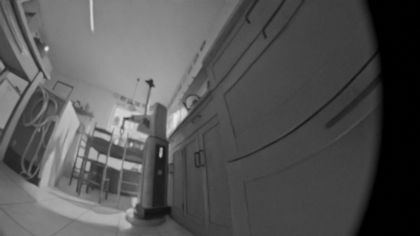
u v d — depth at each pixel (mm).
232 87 365
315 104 89
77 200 596
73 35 1485
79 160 1576
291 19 140
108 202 980
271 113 202
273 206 130
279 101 183
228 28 410
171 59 2242
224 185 439
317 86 85
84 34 1558
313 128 88
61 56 1748
